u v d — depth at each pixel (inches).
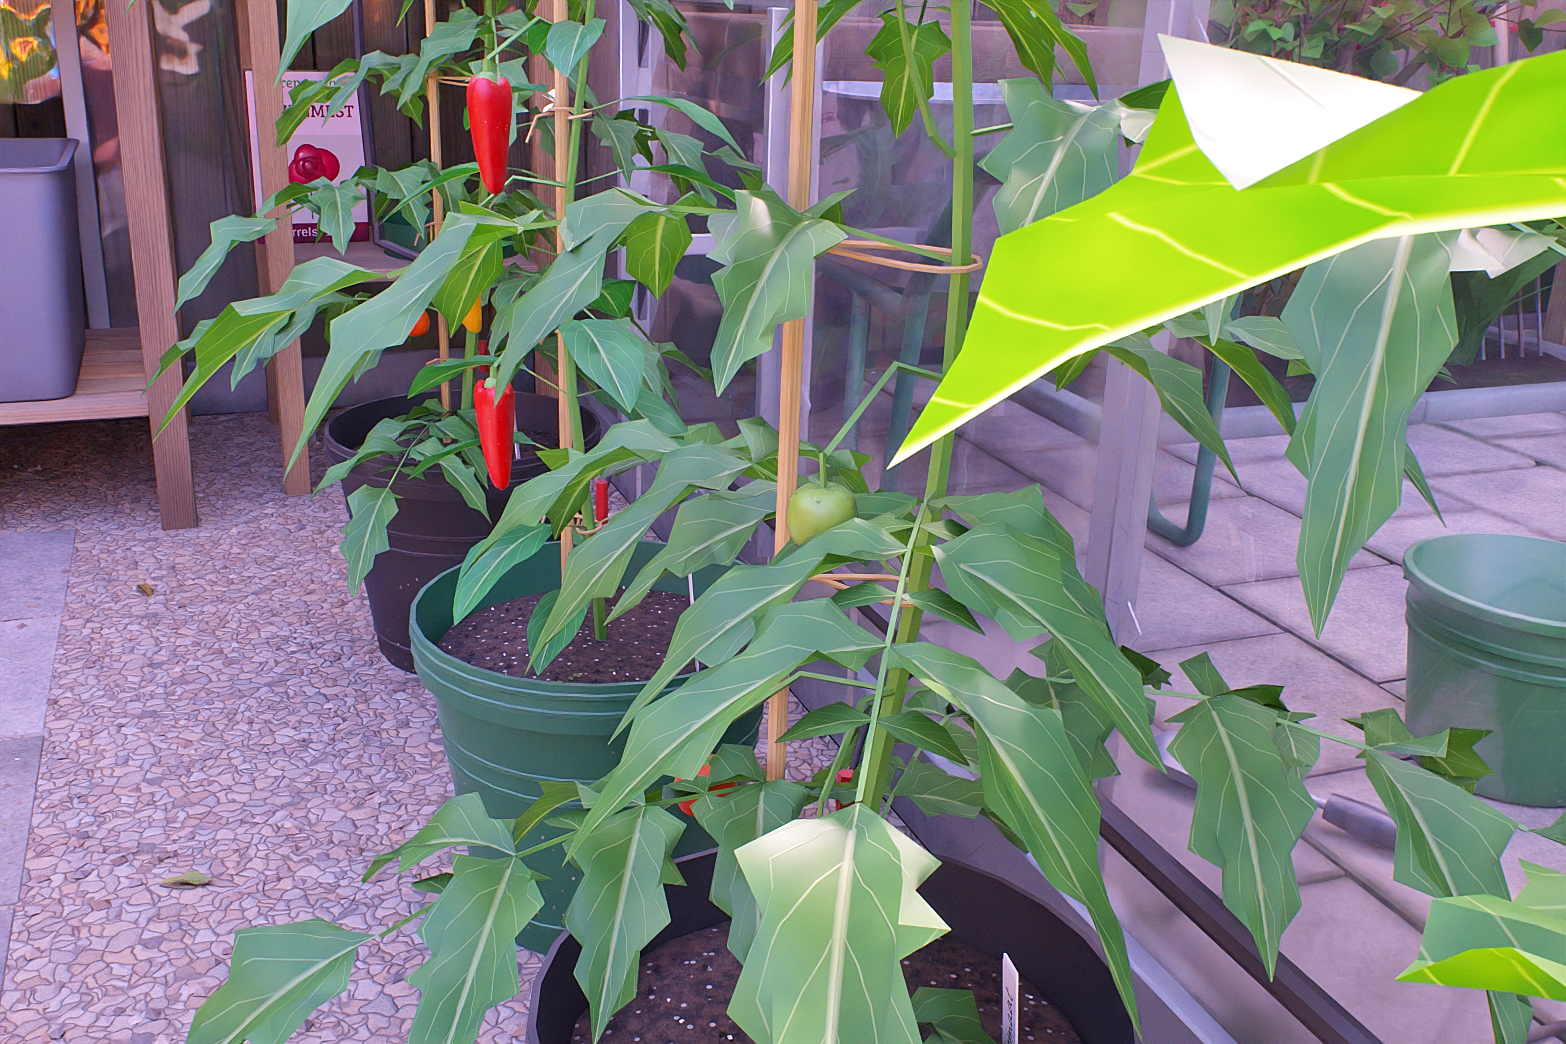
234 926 46.11
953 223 22.68
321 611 68.71
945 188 67.92
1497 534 61.03
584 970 22.66
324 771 55.24
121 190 94.30
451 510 59.11
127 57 70.45
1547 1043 43.12
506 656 44.75
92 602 68.97
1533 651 53.23
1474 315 118.59
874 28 73.81
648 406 40.67
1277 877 22.09
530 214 23.78
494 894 23.01
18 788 53.21
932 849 51.23
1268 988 24.25
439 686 42.25
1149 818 54.31
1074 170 18.91
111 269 95.57
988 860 47.41
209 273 51.90
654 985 30.49
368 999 43.07
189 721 58.52
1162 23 35.62
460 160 101.24
